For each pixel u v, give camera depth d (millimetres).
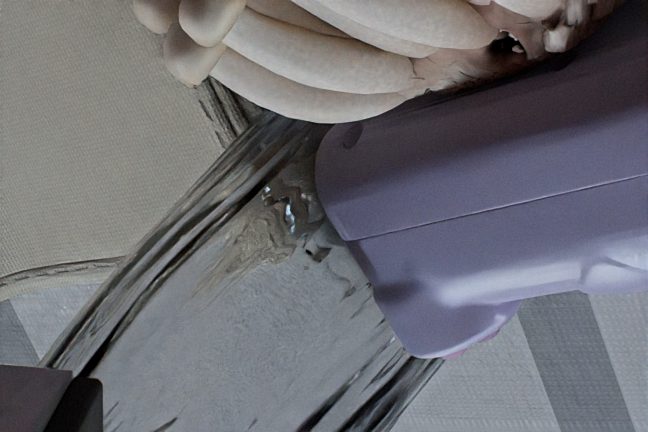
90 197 521
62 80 497
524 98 304
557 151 300
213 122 471
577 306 438
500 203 316
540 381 461
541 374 459
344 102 315
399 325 354
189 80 306
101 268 538
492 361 467
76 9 476
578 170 300
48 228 542
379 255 346
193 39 294
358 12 282
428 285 343
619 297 428
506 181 312
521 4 281
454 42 294
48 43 491
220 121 470
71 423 92
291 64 299
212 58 303
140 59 473
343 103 315
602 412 454
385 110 320
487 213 320
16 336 593
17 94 512
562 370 454
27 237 551
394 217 337
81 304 560
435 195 326
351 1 280
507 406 474
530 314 449
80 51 485
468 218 324
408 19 285
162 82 473
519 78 308
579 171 300
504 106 308
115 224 521
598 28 298
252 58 298
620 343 437
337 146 343
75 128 506
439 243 333
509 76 312
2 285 566
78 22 478
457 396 483
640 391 442
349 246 352
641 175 291
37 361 594
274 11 308
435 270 339
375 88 307
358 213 342
